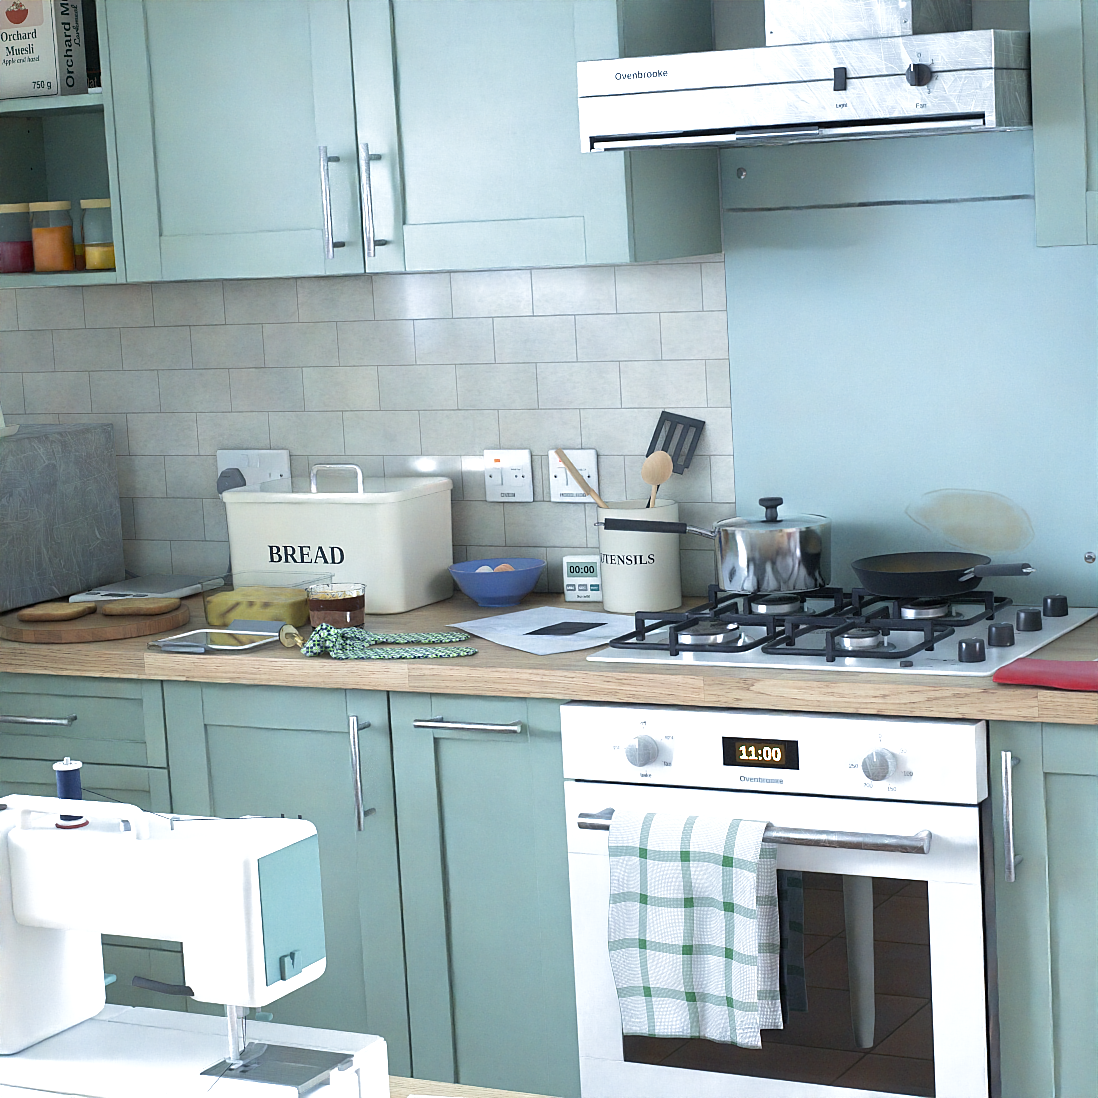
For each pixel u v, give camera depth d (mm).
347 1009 3991
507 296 4335
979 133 3927
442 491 4340
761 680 3539
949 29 3828
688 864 3543
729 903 3525
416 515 4271
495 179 3957
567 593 4275
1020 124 3524
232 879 2232
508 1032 3863
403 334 4438
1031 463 3962
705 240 4086
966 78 3446
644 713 3626
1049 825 3430
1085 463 3923
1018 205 3915
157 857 2267
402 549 4237
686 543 4247
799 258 4088
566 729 3687
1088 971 3433
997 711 3390
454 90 3968
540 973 3823
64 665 4090
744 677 3556
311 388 4538
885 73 3496
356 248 4078
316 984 4011
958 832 3436
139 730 4100
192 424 4665
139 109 4230
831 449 4109
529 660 3770
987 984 3526
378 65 4014
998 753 3440
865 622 3700
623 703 3676
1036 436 3952
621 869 3589
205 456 4662
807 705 3513
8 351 4833
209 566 4692
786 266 4100
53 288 4765
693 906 3557
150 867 2271
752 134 3583
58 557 4538
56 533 4533
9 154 4620
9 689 4200
